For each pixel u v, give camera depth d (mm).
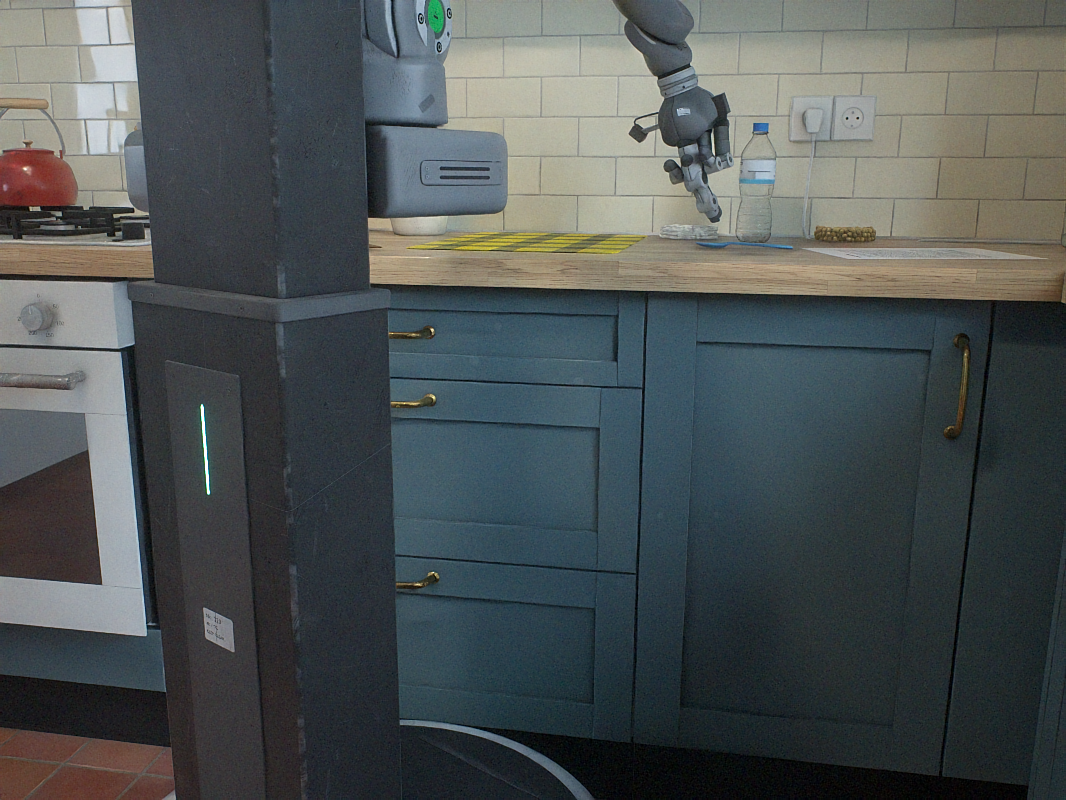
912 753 1427
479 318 1407
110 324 1463
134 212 1885
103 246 1511
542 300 1376
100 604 1580
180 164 826
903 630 1391
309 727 842
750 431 1372
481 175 912
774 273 1271
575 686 1512
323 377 797
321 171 784
